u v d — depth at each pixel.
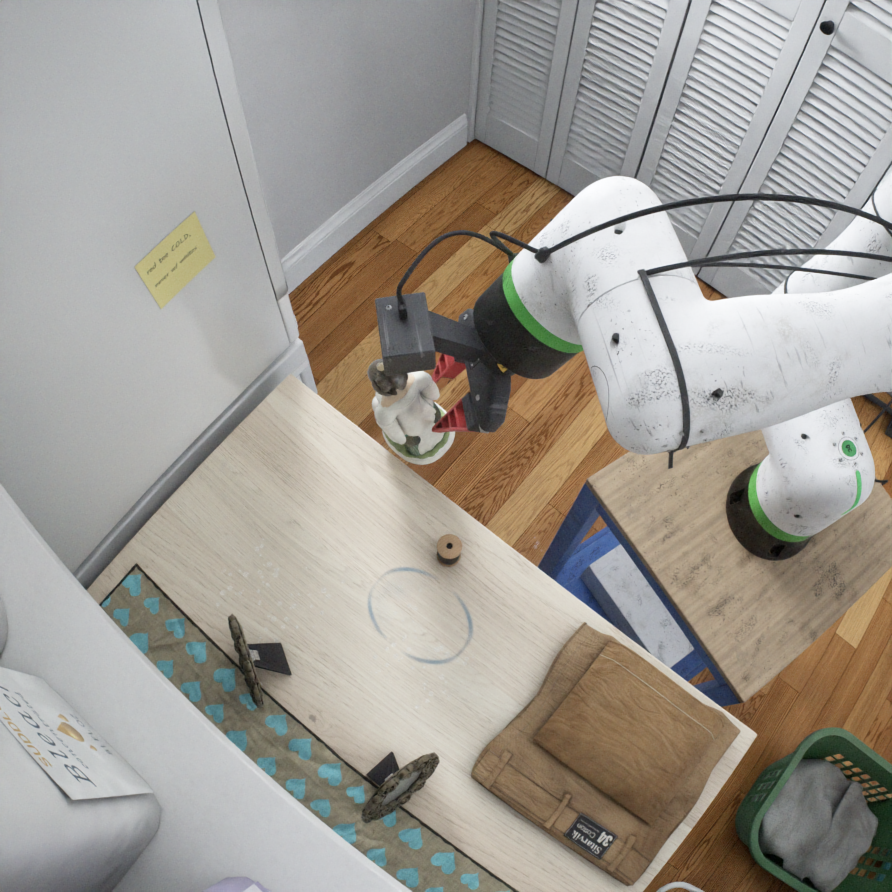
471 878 0.714
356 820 0.734
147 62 0.451
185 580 0.829
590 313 0.538
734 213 1.818
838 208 0.397
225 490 0.874
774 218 1.736
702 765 0.753
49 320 0.544
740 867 1.497
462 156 2.276
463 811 0.745
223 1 1.131
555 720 0.753
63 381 0.606
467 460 1.874
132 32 0.418
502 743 0.760
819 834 1.400
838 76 1.281
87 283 0.558
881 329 0.495
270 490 0.877
